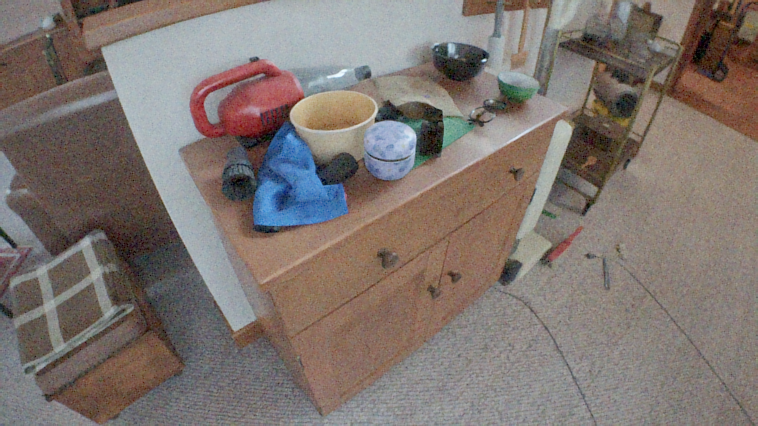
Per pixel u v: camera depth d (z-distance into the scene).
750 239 1.489
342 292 0.592
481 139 0.672
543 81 0.876
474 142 0.663
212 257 0.882
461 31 1.016
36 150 0.806
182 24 0.544
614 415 0.937
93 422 0.890
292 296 0.508
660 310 1.216
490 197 0.783
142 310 0.897
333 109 0.672
